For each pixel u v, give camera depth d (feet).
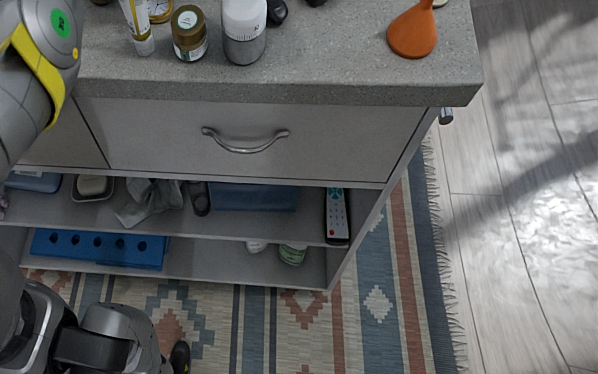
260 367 4.016
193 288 4.389
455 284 4.218
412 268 4.301
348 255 3.147
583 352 3.946
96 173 2.465
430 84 1.544
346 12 1.721
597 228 4.377
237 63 1.639
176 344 4.106
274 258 4.076
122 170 2.409
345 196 3.212
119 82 1.695
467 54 1.578
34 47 1.025
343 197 3.136
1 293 1.314
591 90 5.000
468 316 4.084
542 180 4.613
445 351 3.955
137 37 1.621
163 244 4.147
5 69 0.937
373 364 3.952
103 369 1.892
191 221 3.226
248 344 4.113
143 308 4.343
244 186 2.869
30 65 0.988
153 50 1.711
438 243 4.405
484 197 4.580
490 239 4.383
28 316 1.747
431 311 4.112
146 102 1.870
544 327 4.023
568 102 4.969
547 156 4.723
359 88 1.589
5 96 0.907
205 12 1.786
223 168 2.275
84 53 1.741
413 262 4.326
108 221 3.281
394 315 4.122
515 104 5.029
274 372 3.988
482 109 5.044
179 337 4.191
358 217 2.821
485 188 4.623
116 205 3.336
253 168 2.245
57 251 4.211
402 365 3.930
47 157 2.373
